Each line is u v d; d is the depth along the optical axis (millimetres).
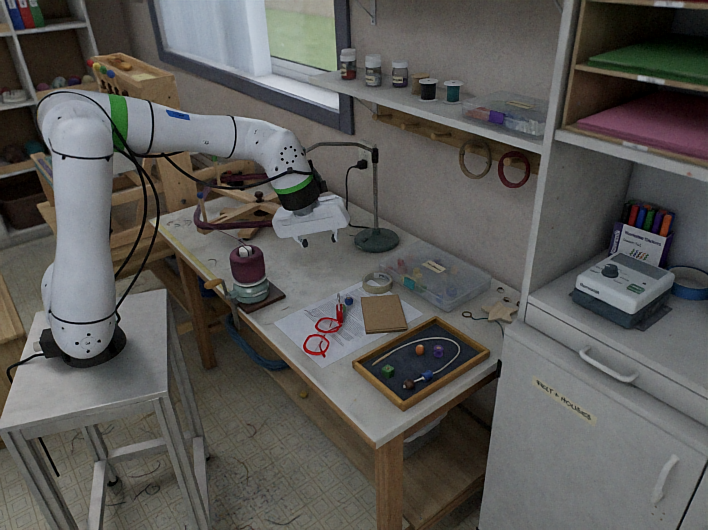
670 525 999
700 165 801
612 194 1194
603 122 919
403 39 1646
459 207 1704
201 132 1282
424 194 1816
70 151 988
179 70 3172
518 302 1520
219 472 1965
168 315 1592
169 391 1315
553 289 1155
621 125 902
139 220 2173
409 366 1309
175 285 2668
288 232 1440
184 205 2230
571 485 1173
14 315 2008
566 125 954
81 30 3376
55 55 3482
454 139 1594
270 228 1956
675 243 1185
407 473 1664
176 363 1754
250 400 2260
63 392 1290
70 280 1087
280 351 1390
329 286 1627
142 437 2115
